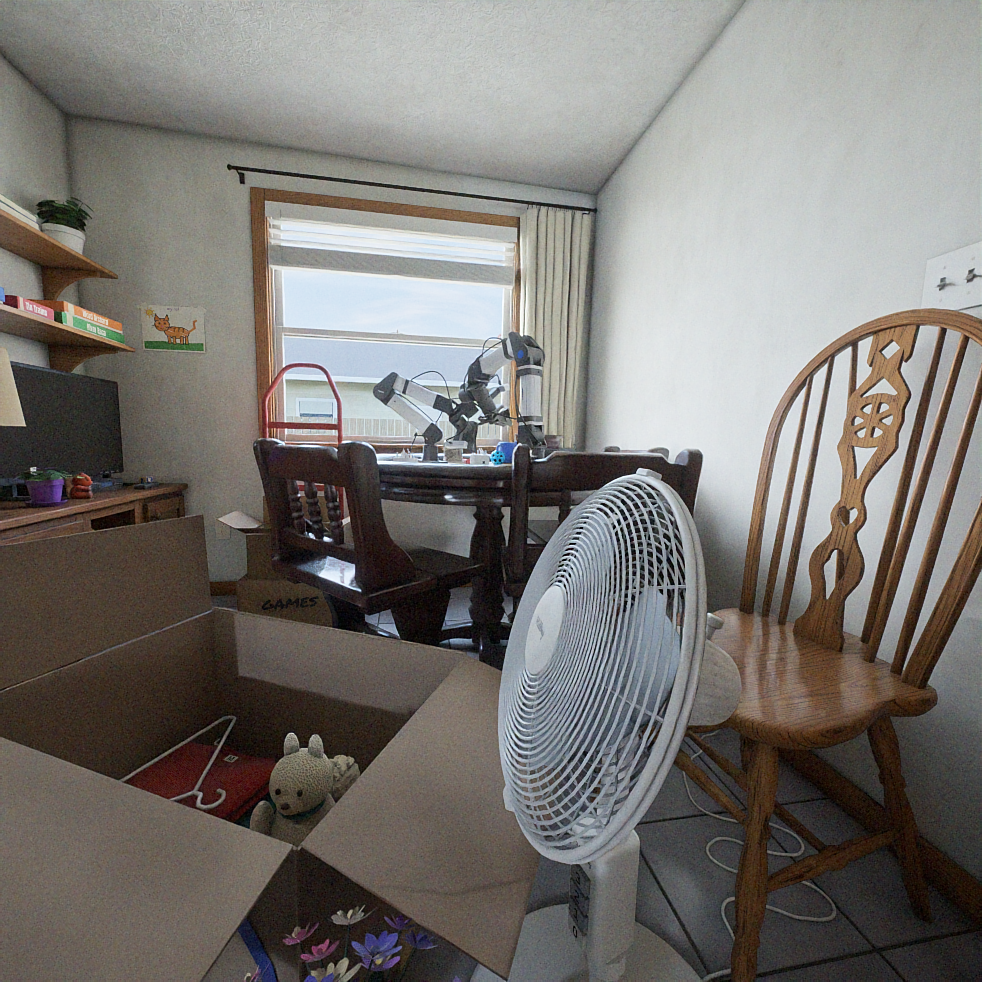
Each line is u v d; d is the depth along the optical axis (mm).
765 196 1343
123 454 2296
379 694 1010
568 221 2415
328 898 543
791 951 781
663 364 1877
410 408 1825
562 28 1546
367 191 2349
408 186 2380
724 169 1517
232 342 2323
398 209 2371
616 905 575
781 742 660
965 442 781
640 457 1153
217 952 401
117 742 951
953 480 788
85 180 2134
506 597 2525
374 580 1118
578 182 2439
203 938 411
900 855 836
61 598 850
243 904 433
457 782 620
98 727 915
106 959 401
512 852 544
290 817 709
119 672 946
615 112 1920
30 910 439
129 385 2265
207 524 2404
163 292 2243
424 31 1582
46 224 1856
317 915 525
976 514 744
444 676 952
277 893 499
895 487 984
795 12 1240
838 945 792
